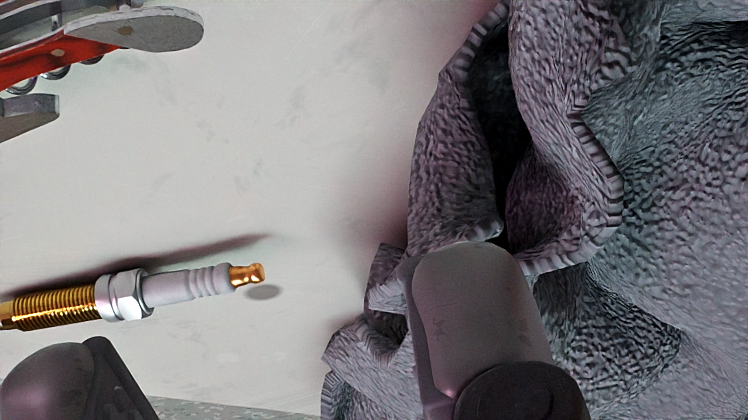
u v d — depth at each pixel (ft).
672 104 1.197
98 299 1.479
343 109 1.320
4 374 1.676
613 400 1.385
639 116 1.181
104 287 1.481
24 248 1.451
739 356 1.304
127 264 1.503
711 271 1.243
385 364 1.254
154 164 1.356
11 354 1.637
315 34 1.224
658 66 1.174
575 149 1.077
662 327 1.399
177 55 1.225
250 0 1.177
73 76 1.231
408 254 1.098
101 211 1.412
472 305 0.563
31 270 1.489
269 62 1.248
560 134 1.086
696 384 1.475
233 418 2.546
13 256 1.462
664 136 1.252
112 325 1.610
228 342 1.679
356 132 1.354
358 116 1.333
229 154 1.358
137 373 1.717
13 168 1.333
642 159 1.277
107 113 1.280
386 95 1.310
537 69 1.101
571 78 1.075
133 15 1.081
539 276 1.179
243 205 1.436
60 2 1.096
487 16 1.150
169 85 1.258
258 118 1.315
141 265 1.508
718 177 1.198
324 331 1.687
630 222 1.285
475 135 1.148
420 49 1.260
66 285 1.523
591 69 1.072
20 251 1.455
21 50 1.099
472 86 1.215
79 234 1.442
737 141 1.181
